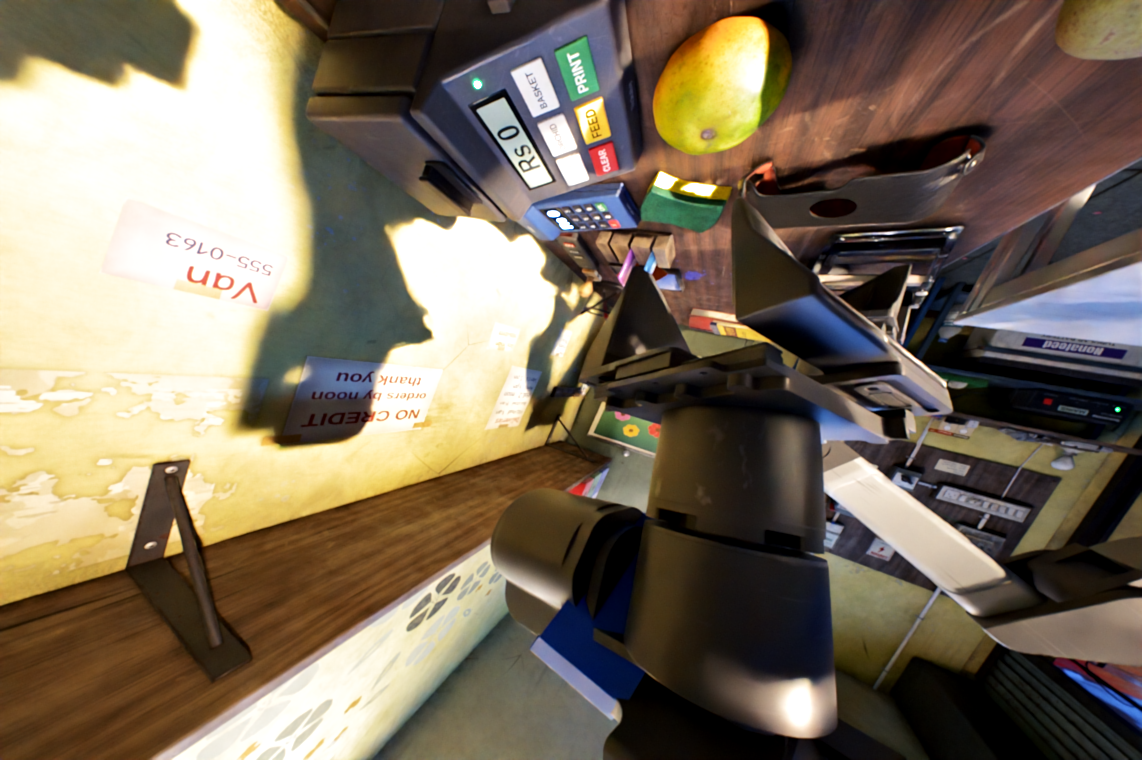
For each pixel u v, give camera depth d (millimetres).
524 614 142
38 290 221
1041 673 1465
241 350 326
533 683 1382
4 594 264
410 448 587
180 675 247
